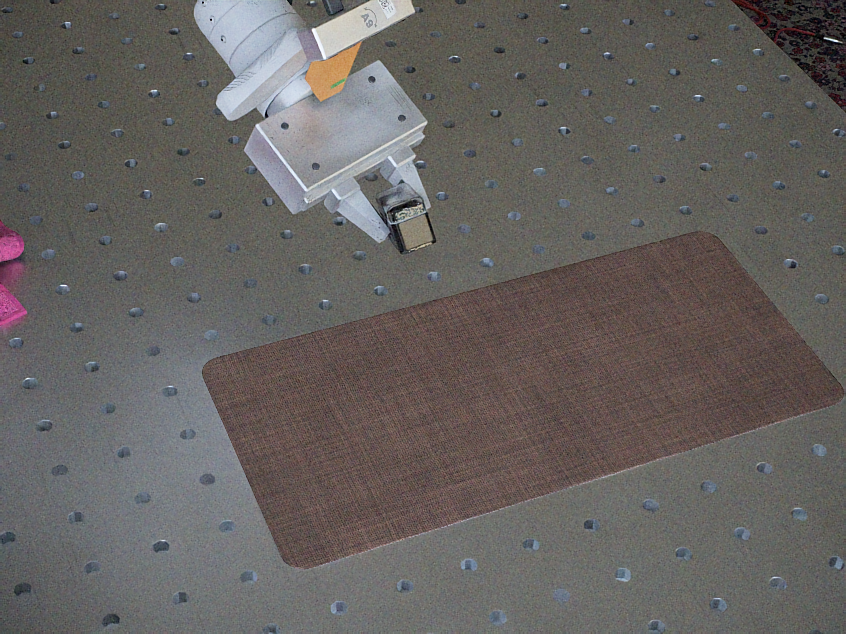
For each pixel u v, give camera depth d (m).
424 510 1.187
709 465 1.232
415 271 1.384
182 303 1.344
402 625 1.112
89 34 1.632
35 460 1.210
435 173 1.485
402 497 1.195
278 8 1.234
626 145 1.528
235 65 1.239
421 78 1.597
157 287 1.357
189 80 1.580
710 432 1.255
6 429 1.232
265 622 1.110
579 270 1.391
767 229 1.443
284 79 1.206
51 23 1.645
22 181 1.455
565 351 1.316
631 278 1.386
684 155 1.519
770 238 1.434
